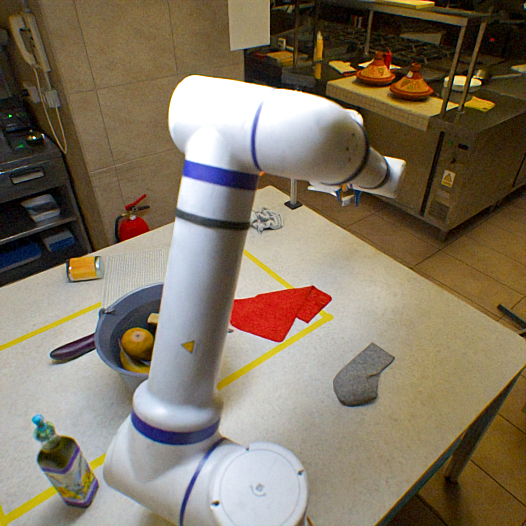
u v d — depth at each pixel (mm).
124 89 1989
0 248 2706
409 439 1049
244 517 637
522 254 3065
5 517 898
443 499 1745
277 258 1608
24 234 2409
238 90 597
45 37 1739
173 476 697
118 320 1085
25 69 2246
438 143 2822
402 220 3393
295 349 1265
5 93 2576
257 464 699
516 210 3541
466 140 2627
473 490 1775
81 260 1454
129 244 1662
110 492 941
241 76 2357
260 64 3742
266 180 3884
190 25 2039
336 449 1026
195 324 664
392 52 4367
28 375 1179
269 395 1141
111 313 1068
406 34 4819
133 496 726
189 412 698
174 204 2492
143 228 2248
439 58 3965
